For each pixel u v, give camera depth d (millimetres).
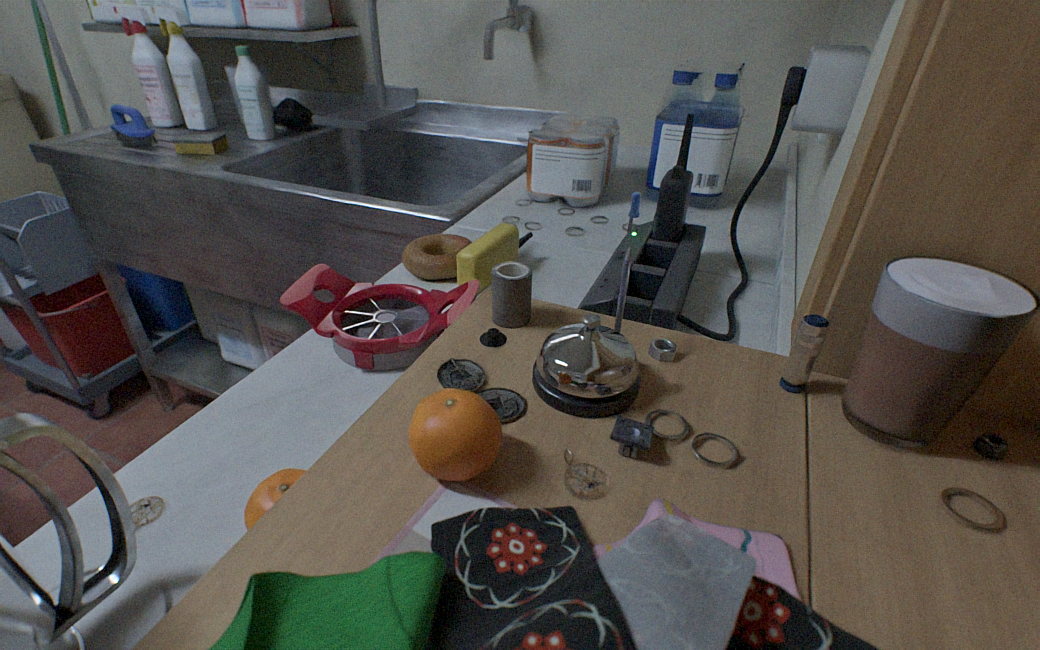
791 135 1156
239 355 1685
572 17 1222
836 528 319
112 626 342
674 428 388
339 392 533
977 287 321
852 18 758
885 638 266
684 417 398
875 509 330
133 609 352
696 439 373
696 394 420
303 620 270
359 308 640
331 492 341
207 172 1130
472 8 1305
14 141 2094
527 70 1322
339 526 320
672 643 221
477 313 520
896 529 318
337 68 1546
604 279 628
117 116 1359
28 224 1531
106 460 1653
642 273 631
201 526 404
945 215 353
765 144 1185
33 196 1726
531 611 257
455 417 325
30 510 1499
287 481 375
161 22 1354
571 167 910
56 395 1910
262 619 270
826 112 565
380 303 652
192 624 272
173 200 1210
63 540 317
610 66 1239
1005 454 367
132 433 1750
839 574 294
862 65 534
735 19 1097
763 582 264
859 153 380
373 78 1513
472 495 337
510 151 1338
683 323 592
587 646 227
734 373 441
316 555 304
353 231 1023
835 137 625
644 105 1250
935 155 339
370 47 1470
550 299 684
